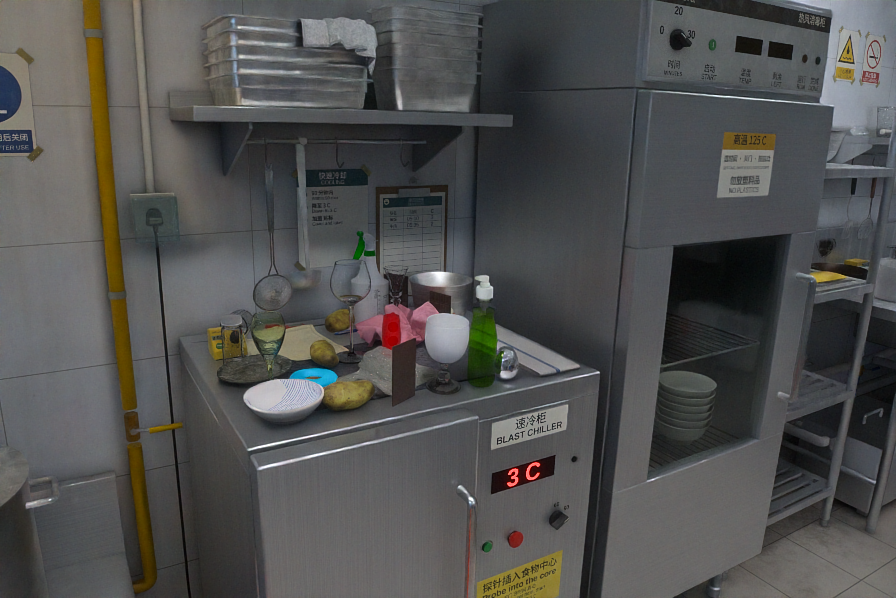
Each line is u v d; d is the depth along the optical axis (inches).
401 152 69.09
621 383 60.50
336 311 67.79
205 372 55.70
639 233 56.77
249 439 44.27
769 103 61.77
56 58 54.48
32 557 46.57
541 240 68.10
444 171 76.09
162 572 69.76
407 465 46.89
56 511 61.61
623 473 63.17
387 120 58.40
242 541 48.14
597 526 65.85
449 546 50.73
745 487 75.26
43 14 53.26
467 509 48.54
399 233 74.81
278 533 42.85
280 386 49.83
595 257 61.53
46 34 53.70
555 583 61.86
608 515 63.91
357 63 56.31
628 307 58.72
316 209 69.28
